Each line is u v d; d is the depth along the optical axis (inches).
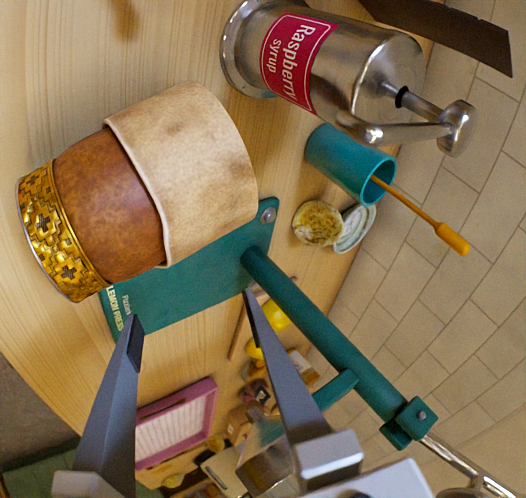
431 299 20.57
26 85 5.89
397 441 10.16
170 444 28.49
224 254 14.40
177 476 41.38
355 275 26.01
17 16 4.53
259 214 14.14
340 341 12.15
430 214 18.90
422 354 22.34
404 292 22.41
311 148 13.52
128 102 8.13
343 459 2.91
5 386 55.39
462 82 14.03
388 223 21.87
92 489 2.77
